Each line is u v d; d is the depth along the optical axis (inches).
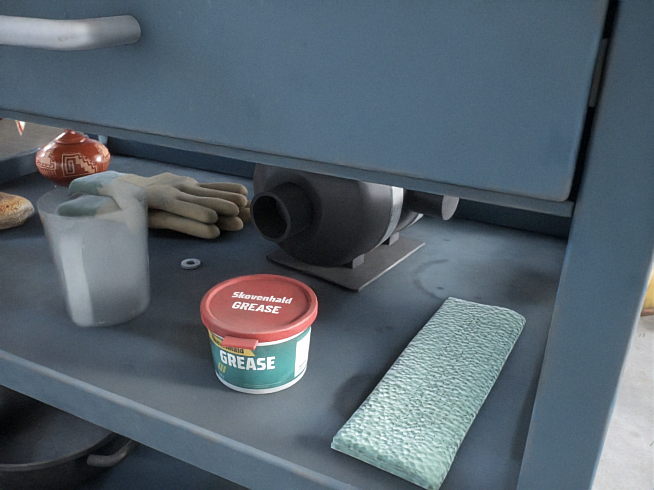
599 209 10.27
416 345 21.09
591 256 10.62
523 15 9.38
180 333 22.22
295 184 23.64
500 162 10.39
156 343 21.62
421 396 18.61
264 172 24.85
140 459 32.06
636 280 10.44
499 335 21.90
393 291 25.42
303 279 26.19
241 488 30.46
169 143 14.03
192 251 28.44
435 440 16.97
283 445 17.22
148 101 13.23
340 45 10.85
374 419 17.62
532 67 9.60
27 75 14.55
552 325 11.46
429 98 10.51
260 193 23.05
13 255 27.65
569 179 10.05
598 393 11.53
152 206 30.63
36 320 22.79
